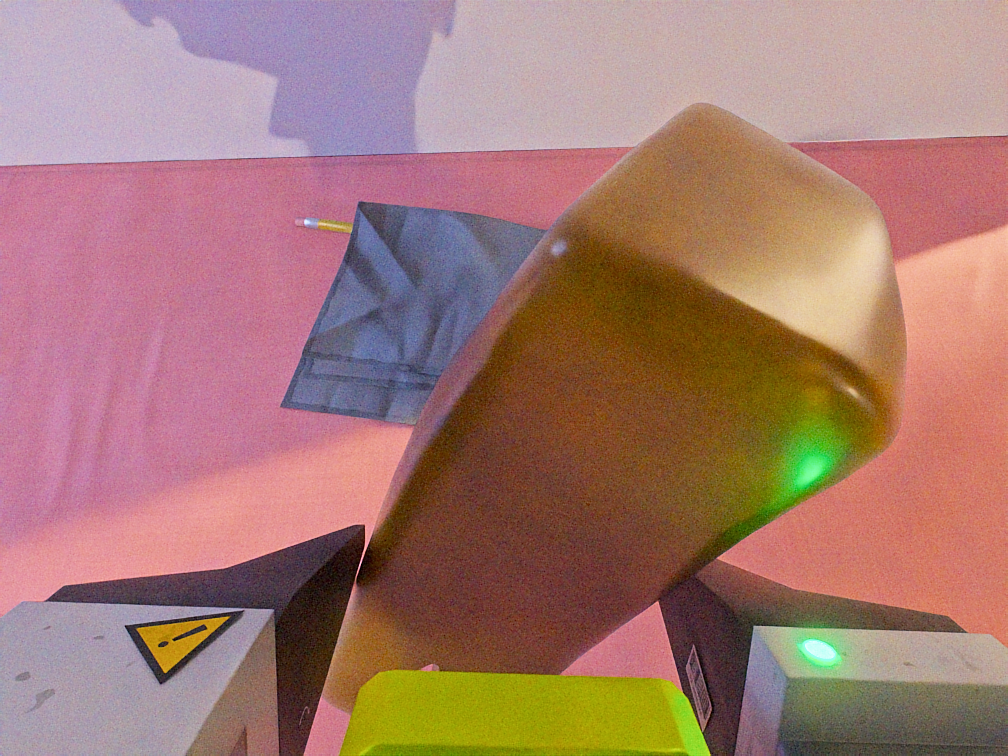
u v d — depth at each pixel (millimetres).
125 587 97
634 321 74
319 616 114
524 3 373
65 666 76
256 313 370
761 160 86
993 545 287
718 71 416
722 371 75
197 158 454
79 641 81
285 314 370
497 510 115
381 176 445
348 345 351
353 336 354
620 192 76
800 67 416
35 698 71
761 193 82
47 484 306
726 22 389
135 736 67
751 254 75
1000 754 82
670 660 259
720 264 73
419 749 53
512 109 433
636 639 264
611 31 390
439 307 367
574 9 378
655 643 263
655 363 78
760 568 281
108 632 83
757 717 89
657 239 72
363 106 426
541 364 86
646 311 73
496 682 61
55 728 67
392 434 322
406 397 333
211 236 409
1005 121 460
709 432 84
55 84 402
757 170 84
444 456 110
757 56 408
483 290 375
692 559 107
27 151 443
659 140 83
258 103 420
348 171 448
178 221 417
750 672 92
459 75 410
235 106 421
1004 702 82
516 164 452
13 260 396
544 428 96
